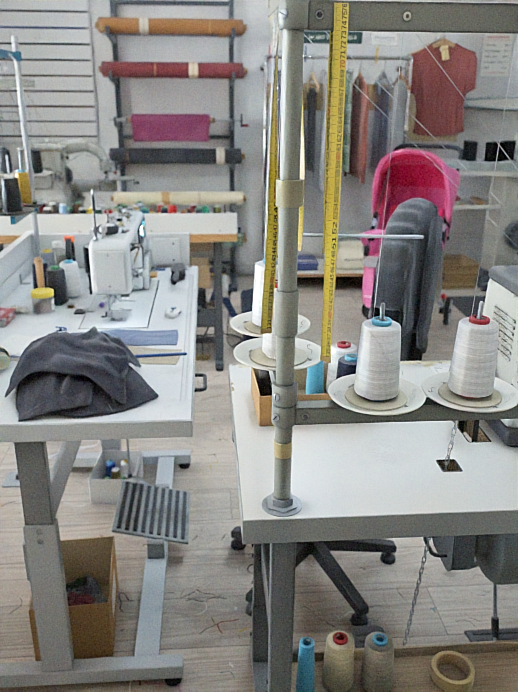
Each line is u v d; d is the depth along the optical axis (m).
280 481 0.960
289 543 1.065
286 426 0.923
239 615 1.847
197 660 1.700
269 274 0.897
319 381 1.226
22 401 1.305
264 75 4.479
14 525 2.220
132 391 1.336
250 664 1.690
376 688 1.236
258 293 1.077
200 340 3.693
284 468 0.952
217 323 3.404
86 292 2.084
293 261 0.848
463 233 5.267
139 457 2.441
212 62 4.364
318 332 4.017
